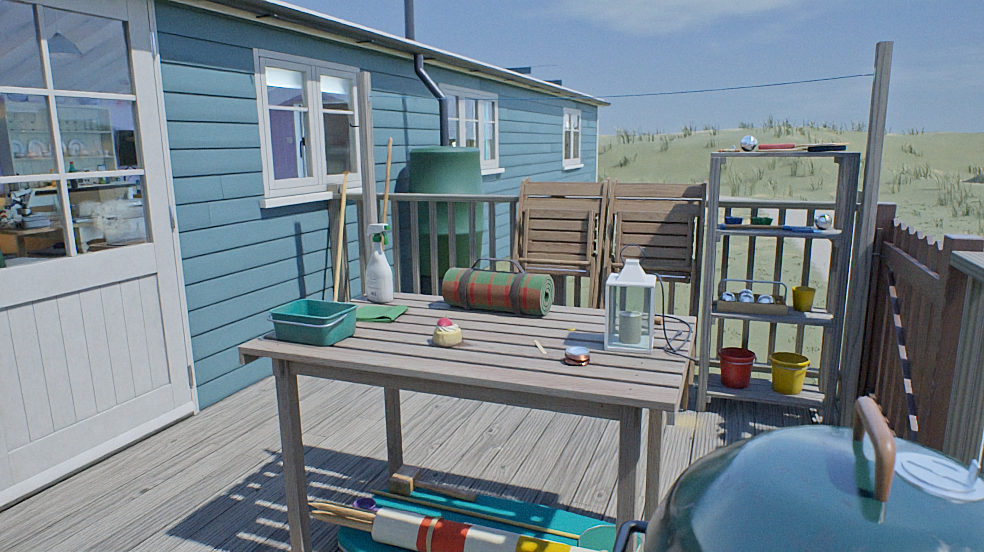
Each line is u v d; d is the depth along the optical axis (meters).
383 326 1.860
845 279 2.602
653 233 3.101
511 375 1.452
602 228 3.125
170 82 2.747
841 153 2.521
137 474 2.431
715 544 0.664
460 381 1.461
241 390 3.273
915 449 0.745
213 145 2.999
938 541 0.581
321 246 3.847
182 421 2.904
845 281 2.604
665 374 1.444
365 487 2.325
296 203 3.605
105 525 2.096
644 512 2.011
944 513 0.615
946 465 0.698
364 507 2.086
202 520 2.129
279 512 2.173
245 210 3.229
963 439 1.498
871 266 2.531
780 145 2.710
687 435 2.702
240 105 3.152
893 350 2.308
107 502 2.233
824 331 2.891
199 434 2.769
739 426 2.782
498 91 6.496
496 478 2.376
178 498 2.261
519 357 1.574
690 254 2.970
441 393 1.552
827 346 2.899
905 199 12.368
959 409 1.575
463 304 2.008
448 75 5.373
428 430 2.792
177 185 2.823
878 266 2.509
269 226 3.407
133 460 2.542
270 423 2.876
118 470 2.460
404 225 4.806
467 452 2.581
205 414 2.985
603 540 1.908
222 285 3.113
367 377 1.625
